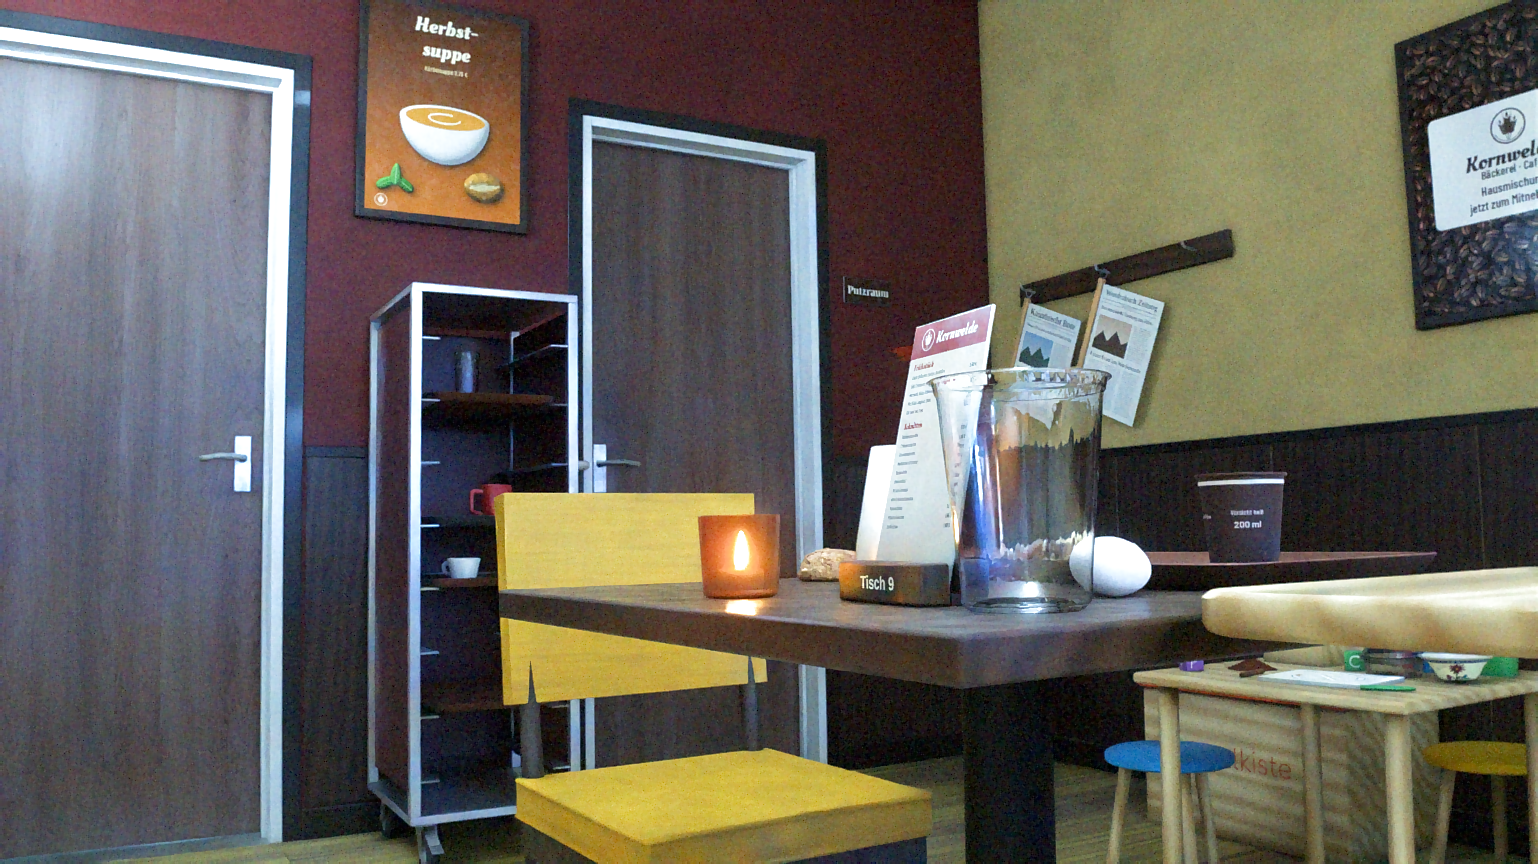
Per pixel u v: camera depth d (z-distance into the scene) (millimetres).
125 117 3165
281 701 3145
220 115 3287
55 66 3087
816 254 4103
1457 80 2889
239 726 3186
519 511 1737
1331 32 3226
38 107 3060
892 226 4273
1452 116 2900
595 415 3772
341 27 3366
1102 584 870
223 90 3296
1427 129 2958
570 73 3705
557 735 3060
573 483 3025
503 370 3457
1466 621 514
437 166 3452
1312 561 944
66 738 2978
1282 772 2849
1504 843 2575
